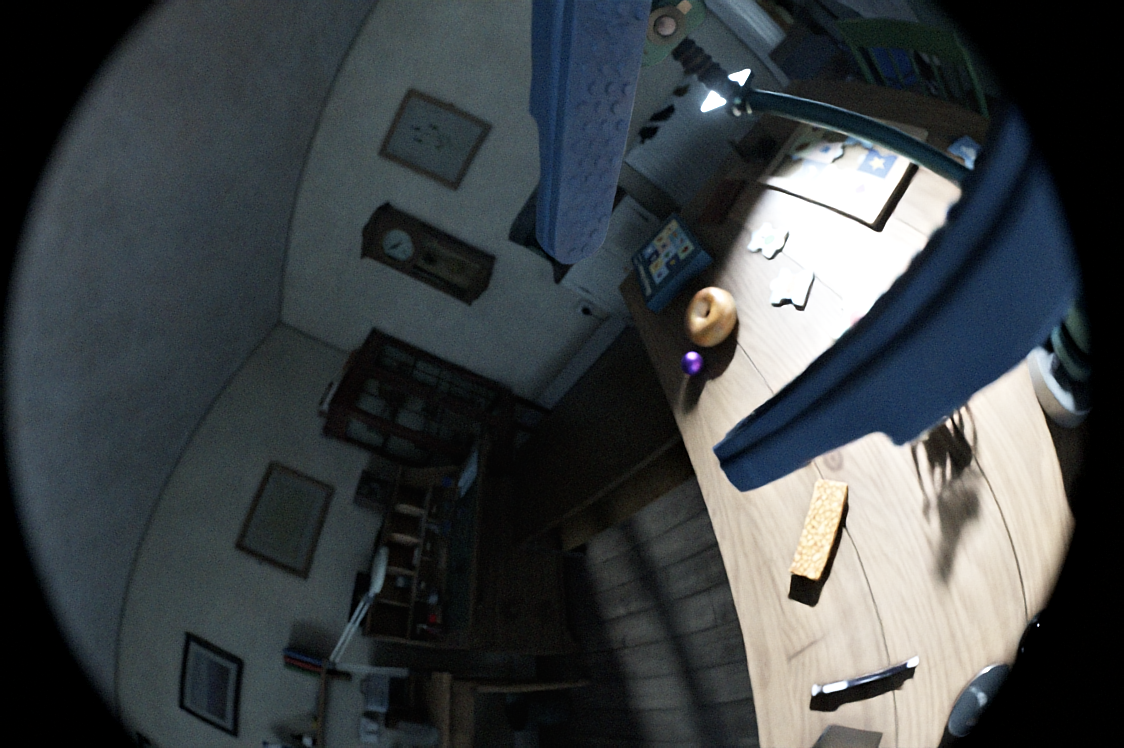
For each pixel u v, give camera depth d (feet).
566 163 0.191
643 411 3.706
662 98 4.214
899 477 0.711
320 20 1.990
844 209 1.155
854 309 1.065
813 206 1.396
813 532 0.923
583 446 4.498
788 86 1.677
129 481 1.996
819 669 0.620
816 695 0.555
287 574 3.878
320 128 4.089
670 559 4.012
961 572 0.320
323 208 5.199
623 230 4.964
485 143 4.796
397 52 3.411
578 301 7.076
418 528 5.775
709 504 1.478
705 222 2.284
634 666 3.499
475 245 6.119
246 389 5.325
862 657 0.504
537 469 5.391
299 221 5.274
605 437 4.146
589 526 5.033
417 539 5.212
